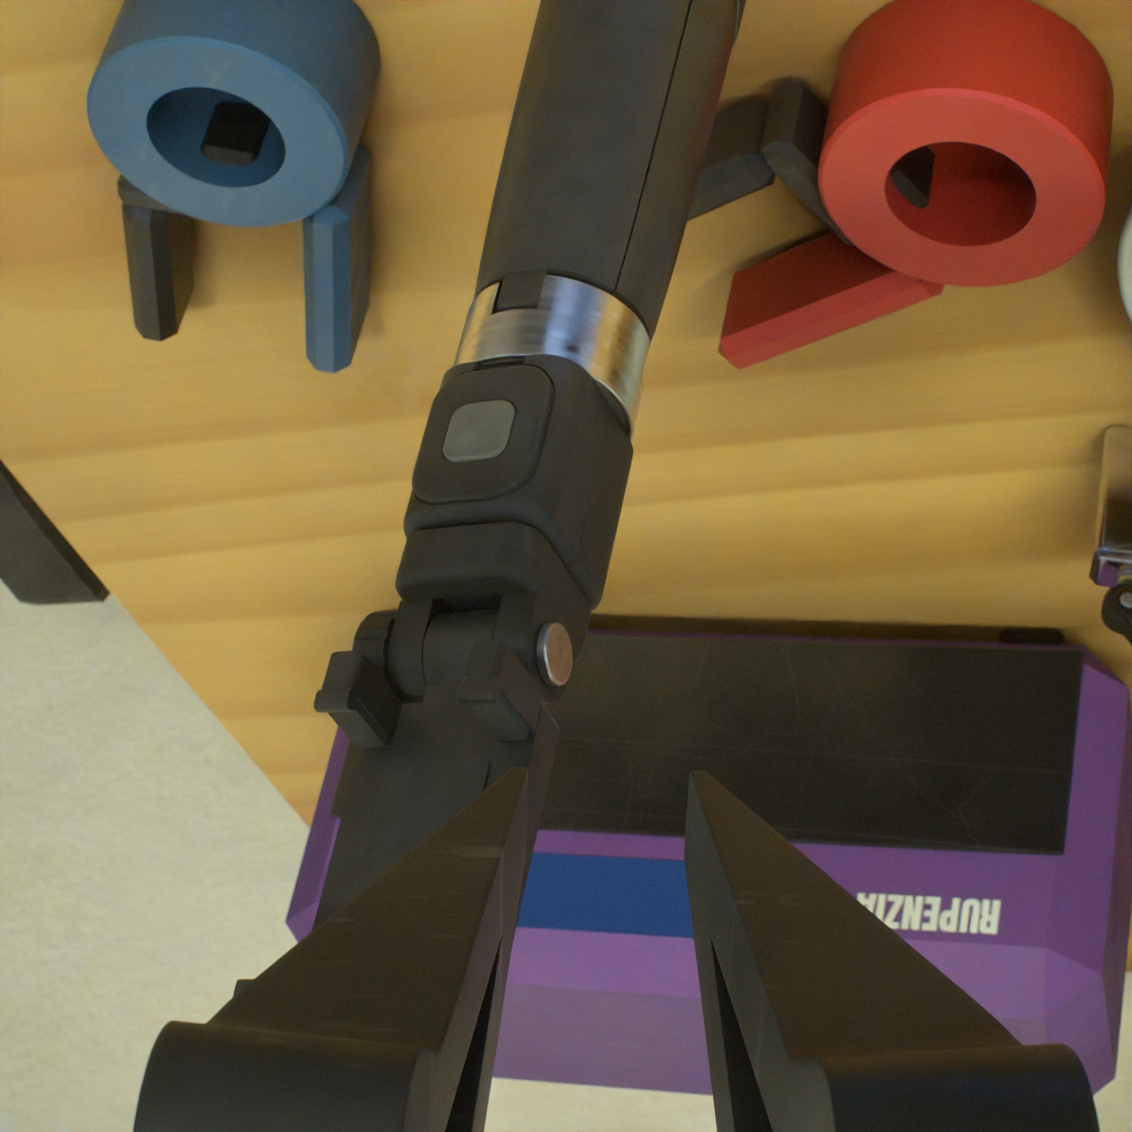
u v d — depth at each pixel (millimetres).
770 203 545
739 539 646
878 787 622
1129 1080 779
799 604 664
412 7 517
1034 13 483
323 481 660
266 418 642
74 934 963
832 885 233
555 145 394
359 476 655
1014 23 480
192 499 678
